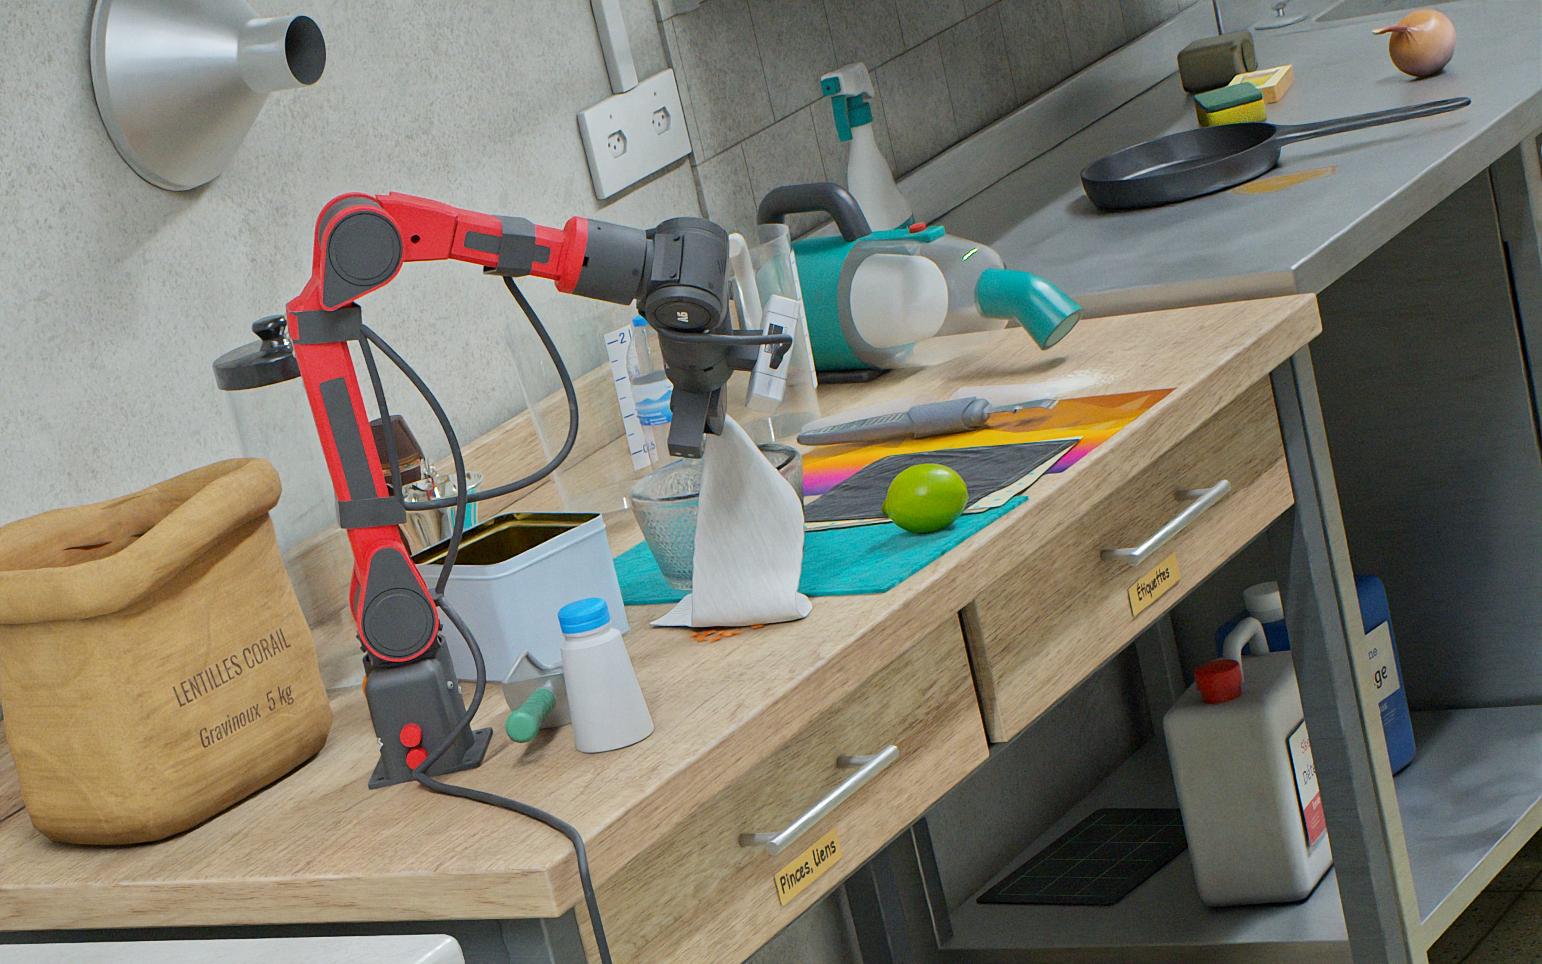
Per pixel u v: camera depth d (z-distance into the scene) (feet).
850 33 15.350
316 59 12.148
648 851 10.552
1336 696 13.696
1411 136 14.875
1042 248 14.736
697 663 11.289
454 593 11.596
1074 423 12.621
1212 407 12.799
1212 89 16.687
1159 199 14.857
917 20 15.730
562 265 10.689
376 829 10.650
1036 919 15.359
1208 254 13.969
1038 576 12.149
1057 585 12.237
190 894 10.688
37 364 11.899
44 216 11.932
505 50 13.699
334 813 10.874
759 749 10.767
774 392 10.984
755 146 14.834
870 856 11.508
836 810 11.259
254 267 12.668
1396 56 15.787
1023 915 15.431
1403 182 14.217
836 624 11.291
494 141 13.643
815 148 15.149
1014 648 12.032
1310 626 13.644
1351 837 13.871
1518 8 16.599
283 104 12.789
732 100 14.721
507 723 10.742
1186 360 12.988
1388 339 15.895
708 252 10.727
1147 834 15.862
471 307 13.531
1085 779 16.722
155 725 10.885
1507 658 16.151
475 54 13.568
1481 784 15.461
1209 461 13.011
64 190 12.000
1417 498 16.090
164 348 12.335
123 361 12.190
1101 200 15.029
